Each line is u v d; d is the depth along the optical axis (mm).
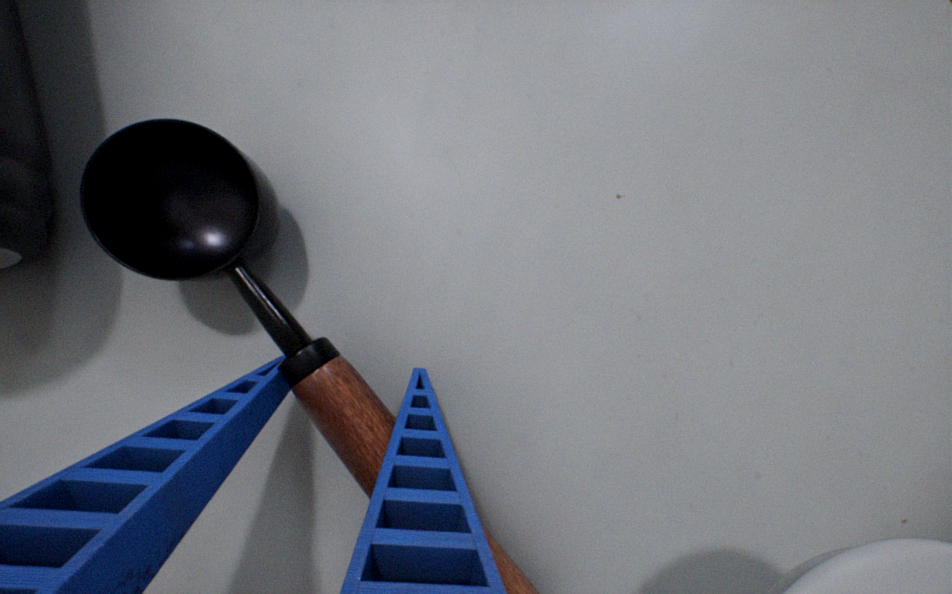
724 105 140
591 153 134
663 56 139
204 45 126
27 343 115
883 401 137
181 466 68
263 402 95
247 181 118
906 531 134
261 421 95
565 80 136
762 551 129
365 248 126
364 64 130
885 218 142
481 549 60
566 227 132
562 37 137
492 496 123
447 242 128
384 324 124
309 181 126
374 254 126
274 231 107
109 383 116
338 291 124
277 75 127
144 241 106
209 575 115
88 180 92
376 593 52
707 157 138
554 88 135
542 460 125
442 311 126
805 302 137
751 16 143
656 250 134
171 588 114
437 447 85
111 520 57
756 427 132
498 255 129
